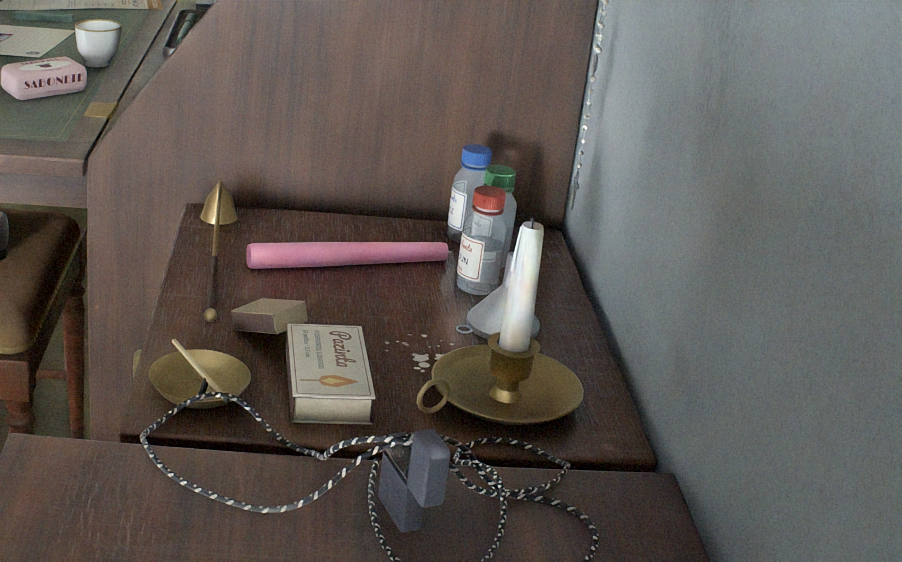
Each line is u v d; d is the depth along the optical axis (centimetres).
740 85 75.1
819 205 62.0
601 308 106.8
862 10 57.3
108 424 128.9
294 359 85.7
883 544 51.4
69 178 120.6
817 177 62.5
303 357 86.1
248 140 116.7
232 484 71.4
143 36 160.8
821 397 60.0
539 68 115.7
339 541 67.6
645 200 95.3
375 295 101.6
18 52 148.6
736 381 72.5
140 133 115.5
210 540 66.2
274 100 115.2
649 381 90.7
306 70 114.2
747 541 68.1
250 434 80.2
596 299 108.8
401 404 86.1
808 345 62.2
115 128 115.0
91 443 73.3
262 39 112.5
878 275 54.6
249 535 67.1
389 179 119.5
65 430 206.9
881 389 53.3
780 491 64.1
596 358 95.7
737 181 74.8
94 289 122.0
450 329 97.5
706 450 76.8
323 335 89.5
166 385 83.6
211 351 86.6
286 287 101.1
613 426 86.4
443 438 69.4
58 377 192.7
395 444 68.2
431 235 114.6
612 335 102.4
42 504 66.9
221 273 102.1
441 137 118.0
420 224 116.8
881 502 52.1
